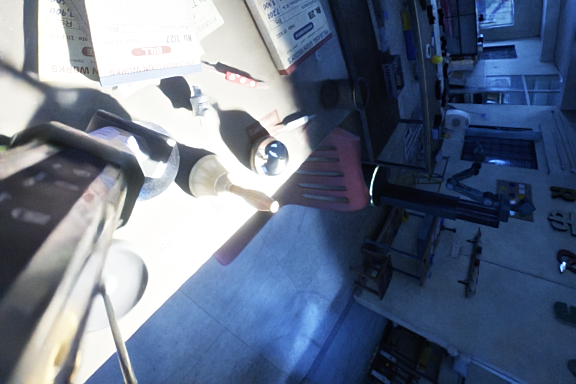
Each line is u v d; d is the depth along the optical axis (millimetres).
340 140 832
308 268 2111
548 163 3478
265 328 1733
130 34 280
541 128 4187
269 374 1804
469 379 3716
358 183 921
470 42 6140
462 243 2978
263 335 1720
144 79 299
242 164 457
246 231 1003
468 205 2051
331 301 2513
